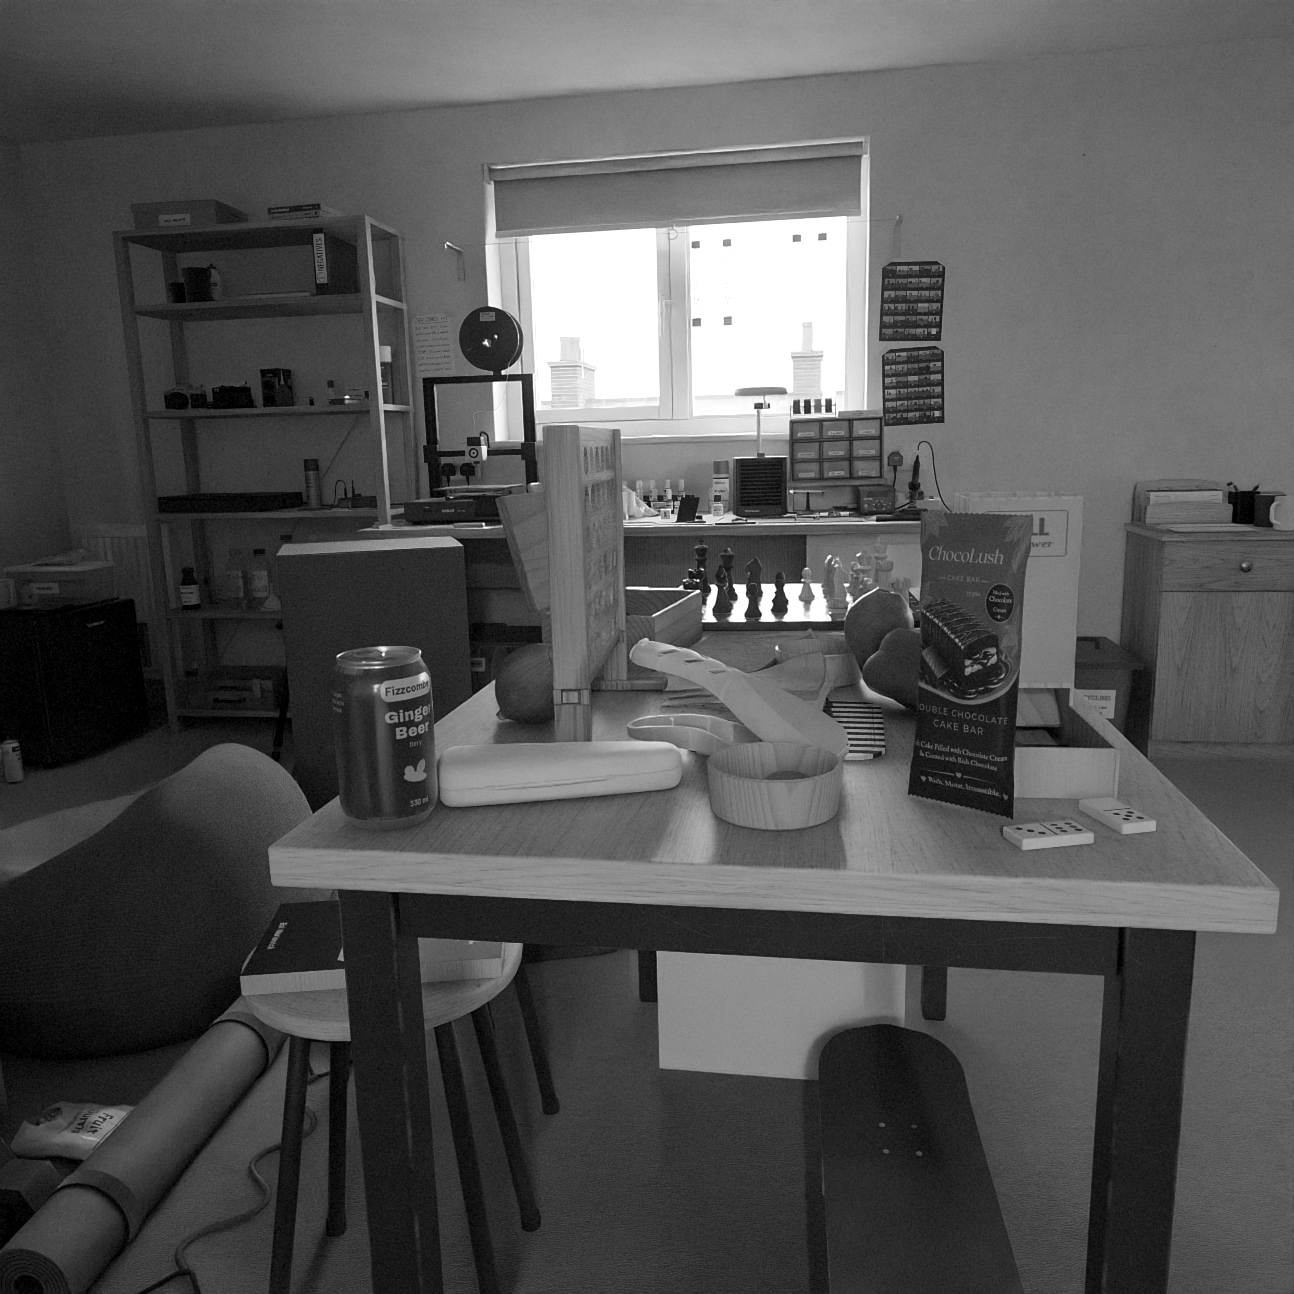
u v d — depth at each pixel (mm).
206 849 1766
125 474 4018
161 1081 1528
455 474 3756
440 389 3749
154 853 1722
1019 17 2929
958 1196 1271
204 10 2738
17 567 3565
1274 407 3313
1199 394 3342
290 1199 1095
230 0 2682
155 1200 1377
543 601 1204
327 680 2731
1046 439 3444
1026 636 821
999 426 3460
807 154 3410
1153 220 3268
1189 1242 1308
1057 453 3447
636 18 2864
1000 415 3453
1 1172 1361
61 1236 1228
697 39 3026
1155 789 735
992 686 671
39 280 3923
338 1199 1340
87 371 3962
